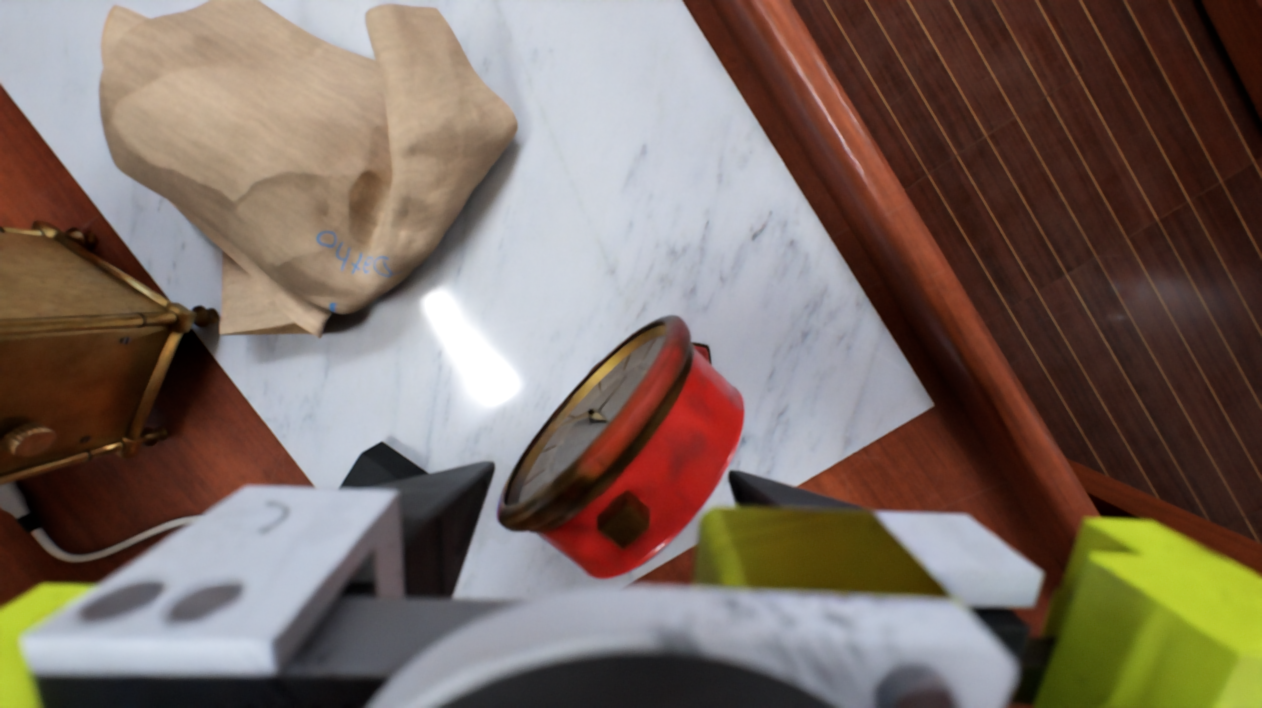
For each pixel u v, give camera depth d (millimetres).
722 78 177
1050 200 908
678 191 184
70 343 160
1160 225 901
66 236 196
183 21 146
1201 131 872
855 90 902
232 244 181
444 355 201
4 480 164
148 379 194
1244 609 51
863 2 879
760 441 197
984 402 170
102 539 229
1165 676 51
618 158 184
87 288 175
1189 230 899
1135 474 975
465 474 115
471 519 113
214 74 144
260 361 207
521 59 181
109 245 206
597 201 187
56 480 226
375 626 51
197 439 217
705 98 179
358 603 53
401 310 199
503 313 197
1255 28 789
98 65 193
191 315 191
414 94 144
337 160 164
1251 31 795
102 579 232
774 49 155
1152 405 952
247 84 149
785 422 195
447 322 199
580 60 180
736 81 178
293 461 215
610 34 177
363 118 171
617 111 181
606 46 178
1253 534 977
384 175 178
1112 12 853
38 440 161
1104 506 448
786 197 182
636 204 186
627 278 191
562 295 194
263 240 160
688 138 181
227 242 181
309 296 171
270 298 188
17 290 155
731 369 193
